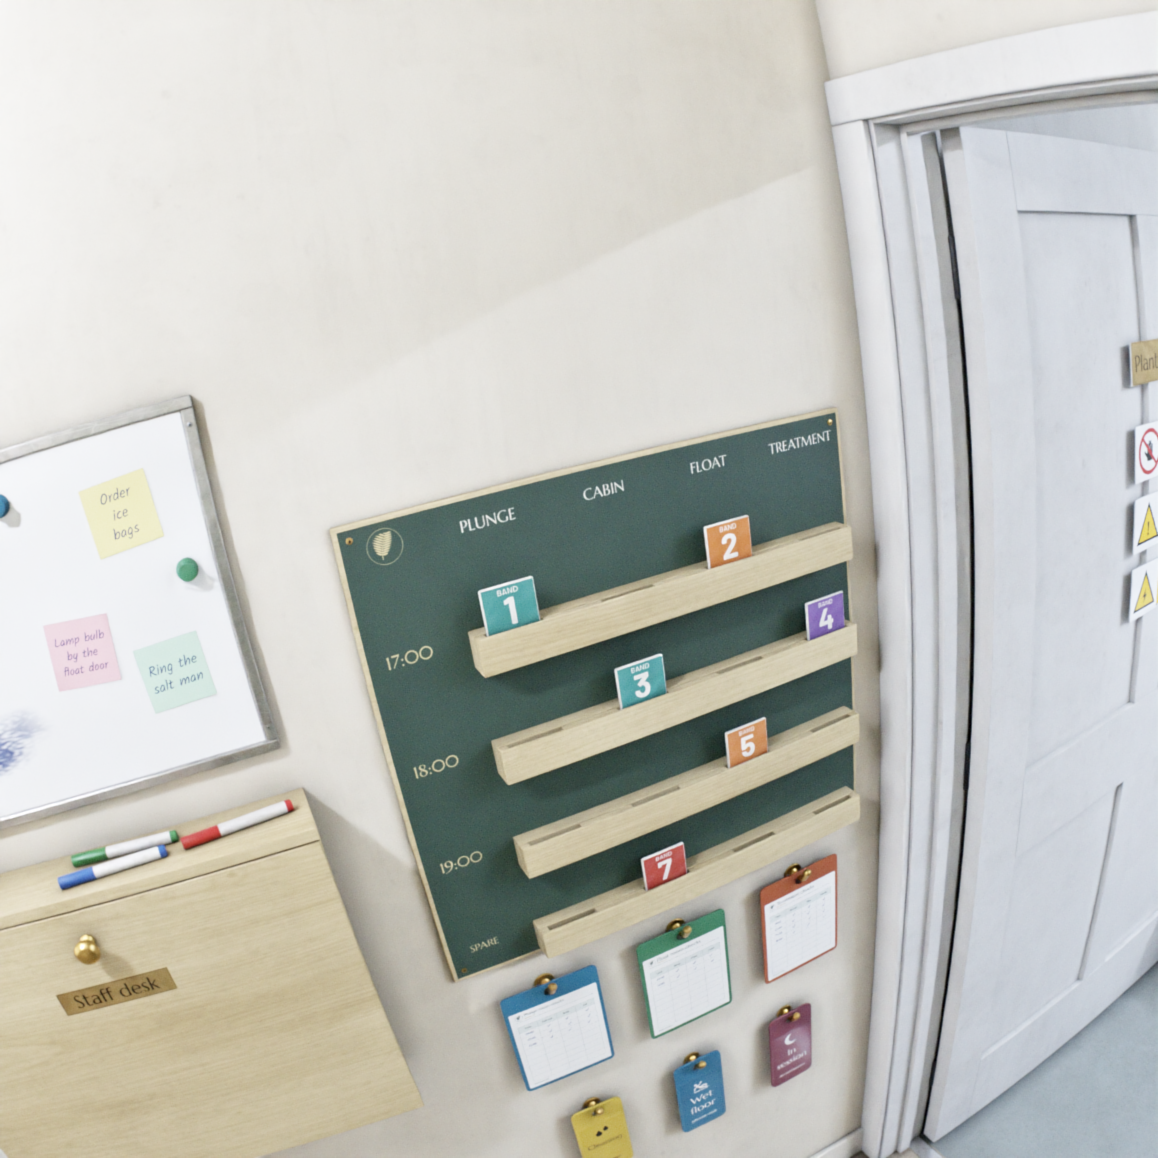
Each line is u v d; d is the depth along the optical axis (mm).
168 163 795
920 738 1341
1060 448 1294
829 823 1335
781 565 1176
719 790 1223
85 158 755
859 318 1187
